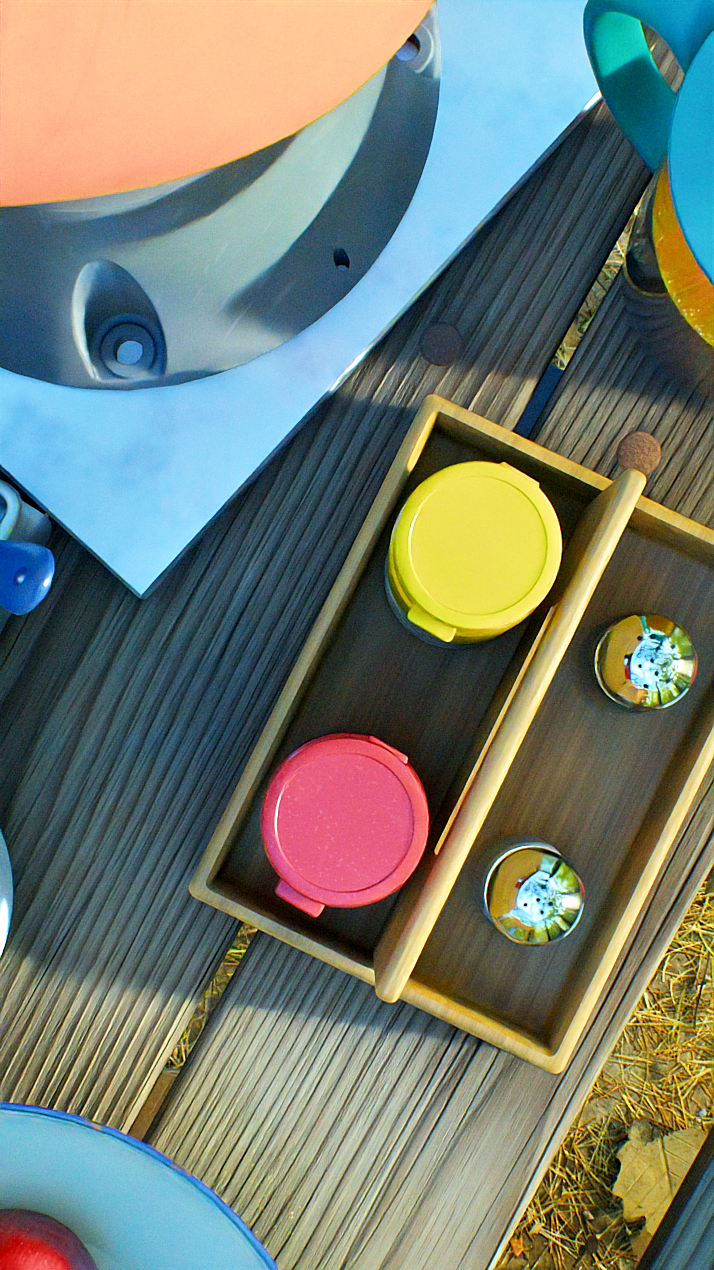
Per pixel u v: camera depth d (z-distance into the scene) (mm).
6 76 496
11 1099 949
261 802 946
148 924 951
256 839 946
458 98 946
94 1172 927
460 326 957
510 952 944
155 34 511
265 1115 949
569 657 947
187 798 952
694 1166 1280
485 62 947
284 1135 948
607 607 948
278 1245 947
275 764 946
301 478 956
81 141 528
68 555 955
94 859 952
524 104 946
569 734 946
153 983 950
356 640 948
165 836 952
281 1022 950
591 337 957
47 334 900
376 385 956
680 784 904
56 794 952
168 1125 949
